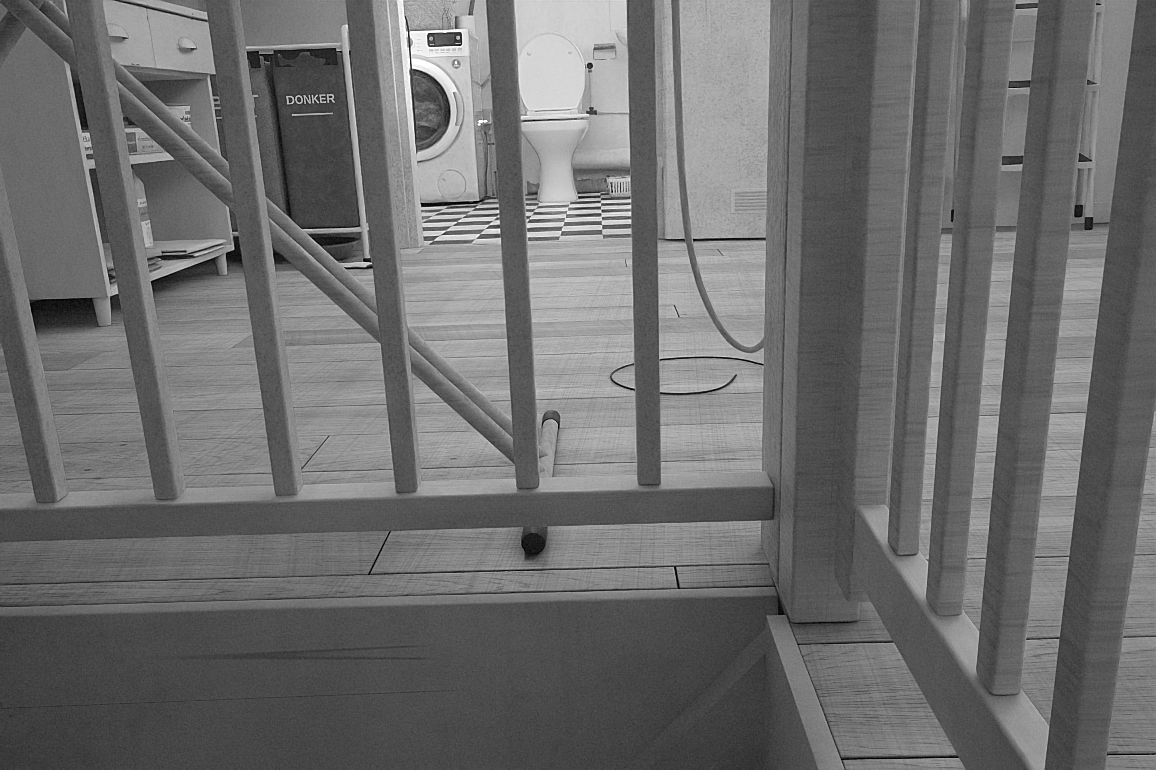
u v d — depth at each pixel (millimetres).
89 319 2257
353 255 3167
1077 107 399
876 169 647
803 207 710
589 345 1811
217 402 1533
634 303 824
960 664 511
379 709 902
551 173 4767
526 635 877
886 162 645
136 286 827
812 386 748
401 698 898
